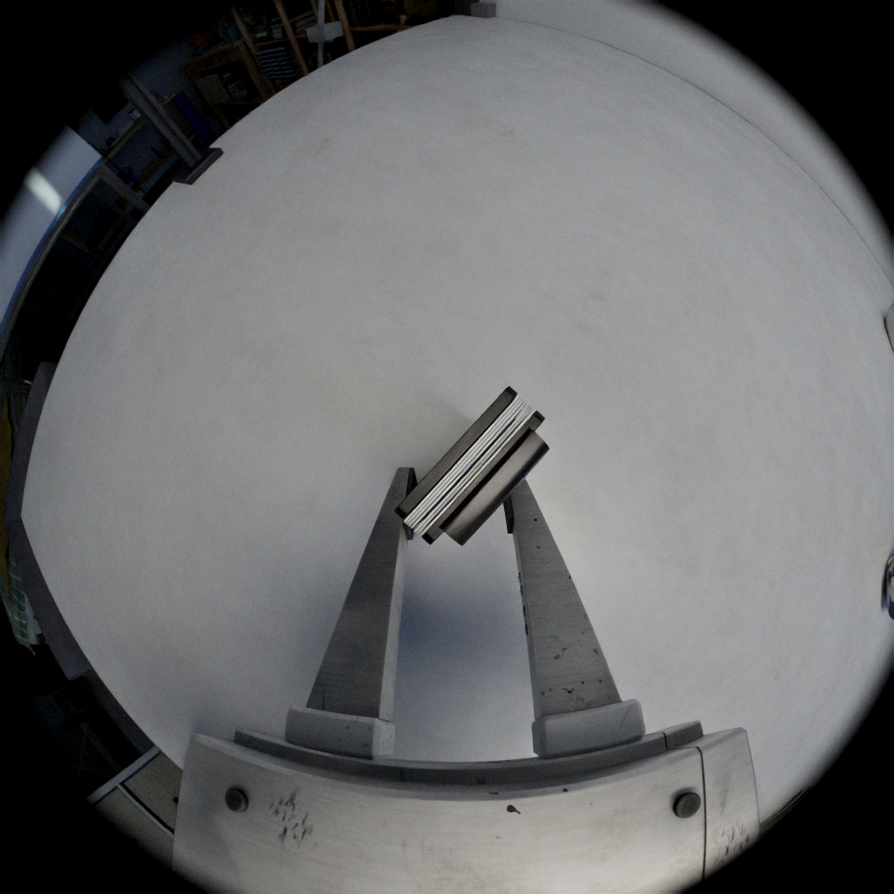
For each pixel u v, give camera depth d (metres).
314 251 0.201
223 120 1.241
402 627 0.175
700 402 0.175
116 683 0.183
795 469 0.164
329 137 0.217
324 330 0.194
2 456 0.611
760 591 0.158
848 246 0.170
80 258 1.235
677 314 0.181
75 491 0.203
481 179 0.199
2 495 0.590
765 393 0.171
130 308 0.215
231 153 0.229
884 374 0.154
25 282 0.346
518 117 0.206
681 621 0.163
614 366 0.181
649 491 0.173
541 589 0.093
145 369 0.205
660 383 0.178
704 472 0.171
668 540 0.169
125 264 0.225
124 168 0.995
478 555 0.176
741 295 0.178
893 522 0.137
